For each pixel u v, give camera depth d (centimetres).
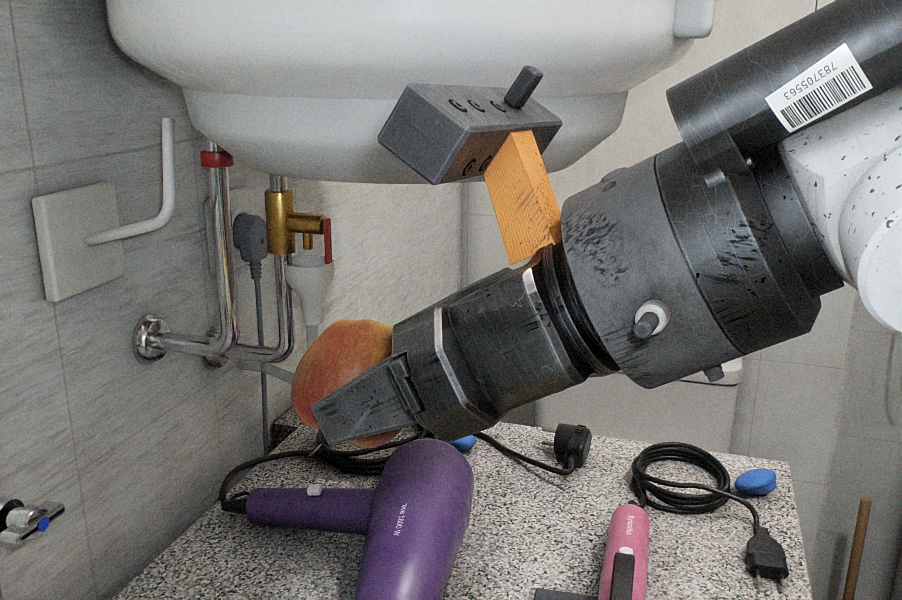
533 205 34.0
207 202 81.3
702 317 29.7
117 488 72.7
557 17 45.9
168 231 76.2
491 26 44.8
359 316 122.5
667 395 149.8
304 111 50.8
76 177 64.4
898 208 24.1
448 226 161.8
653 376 32.2
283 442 94.4
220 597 68.1
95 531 70.5
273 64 46.8
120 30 52.9
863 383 181.0
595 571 71.9
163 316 76.7
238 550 74.4
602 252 30.7
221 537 76.3
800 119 27.4
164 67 52.9
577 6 46.2
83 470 68.3
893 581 191.9
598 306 30.7
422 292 150.1
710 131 28.0
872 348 178.3
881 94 28.0
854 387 181.8
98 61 65.5
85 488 68.8
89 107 65.0
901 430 181.5
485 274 172.6
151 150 72.8
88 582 70.3
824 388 159.1
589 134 56.8
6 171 57.8
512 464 90.0
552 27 46.0
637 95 152.2
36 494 63.5
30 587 63.9
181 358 80.1
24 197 59.6
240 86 51.0
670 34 52.5
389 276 133.0
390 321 135.4
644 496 82.1
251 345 84.0
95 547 70.7
